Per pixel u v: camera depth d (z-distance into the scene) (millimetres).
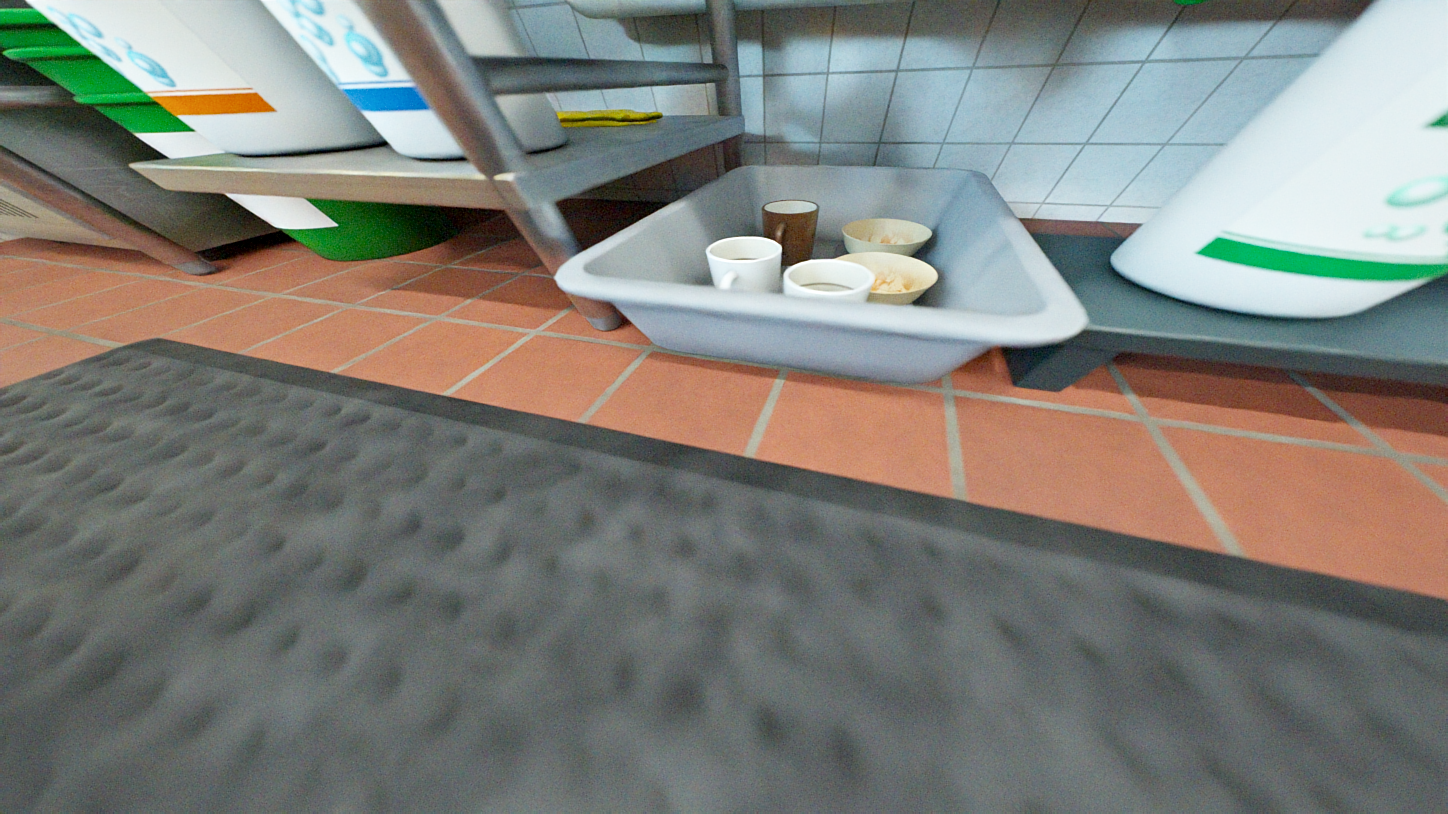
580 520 220
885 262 432
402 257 591
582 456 254
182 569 201
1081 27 444
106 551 210
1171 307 245
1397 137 159
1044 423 278
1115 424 275
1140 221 617
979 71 501
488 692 157
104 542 217
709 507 223
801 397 308
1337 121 171
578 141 362
